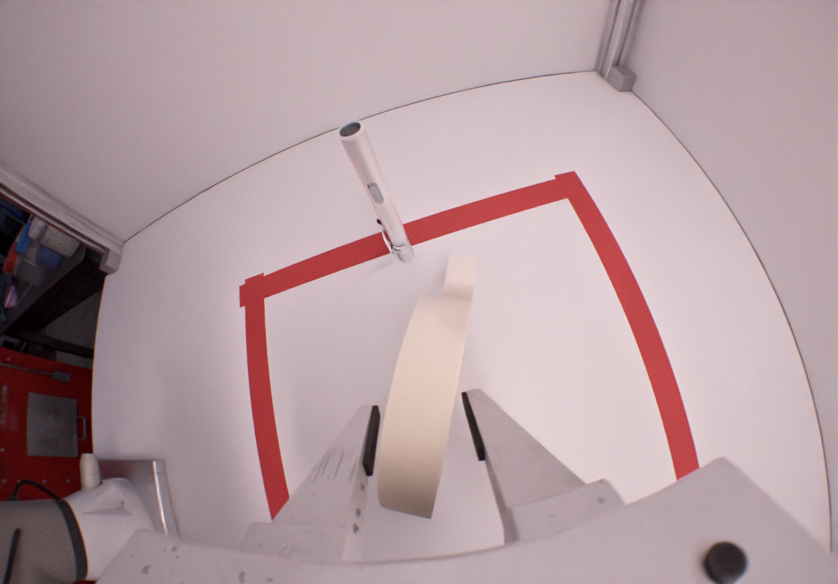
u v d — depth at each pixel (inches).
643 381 7.76
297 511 2.29
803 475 4.56
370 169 6.26
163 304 12.25
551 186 10.76
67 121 7.12
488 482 7.65
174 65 8.06
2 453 11.18
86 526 5.16
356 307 10.33
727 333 7.50
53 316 21.77
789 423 5.58
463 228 10.71
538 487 2.22
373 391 9.21
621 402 7.70
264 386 9.84
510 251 10.11
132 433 10.01
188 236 13.55
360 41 10.18
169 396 10.37
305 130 13.66
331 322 10.29
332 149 13.54
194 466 9.07
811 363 5.66
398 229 8.69
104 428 10.38
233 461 8.97
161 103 9.19
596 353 8.40
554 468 2.40
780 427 5.68
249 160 14.10
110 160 10.08
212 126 11.42
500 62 12.41
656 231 9.37
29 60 3.93
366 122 13.88
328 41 9.79
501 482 2.40
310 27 8.99
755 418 6.17
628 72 11.43
